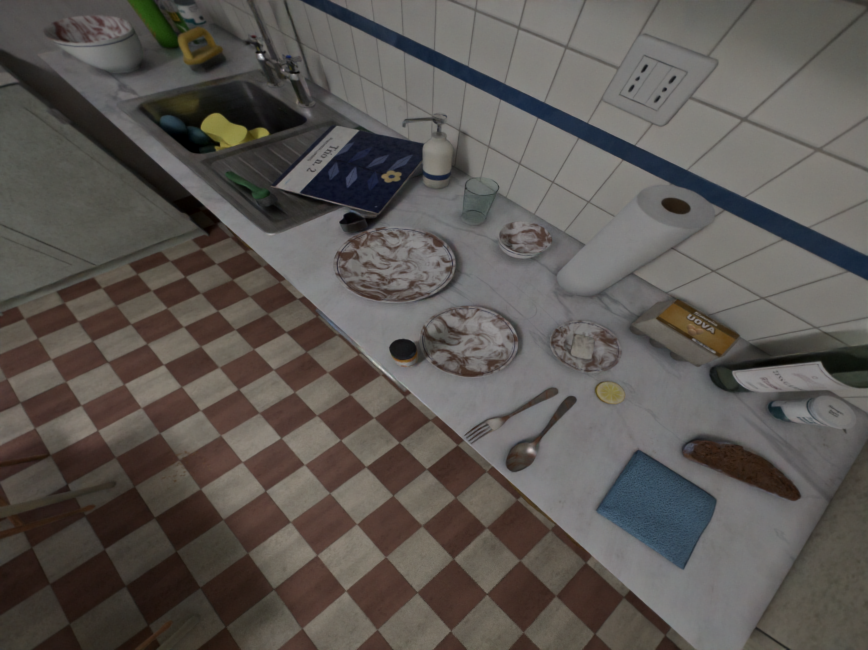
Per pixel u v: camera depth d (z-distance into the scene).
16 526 0.889
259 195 0.591
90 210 1.244
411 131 0.727
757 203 0.379
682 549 0.381
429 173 0.633
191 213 1.756
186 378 1.314
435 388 0.466
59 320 1.406
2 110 0.904
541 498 0.404
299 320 1.474
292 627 0.967
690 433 0.456
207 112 0.859
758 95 0.312
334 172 0.655
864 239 0.338
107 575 1.001
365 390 1.333
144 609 0.967
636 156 0.430
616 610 1.031
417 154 0.661
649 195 0.367
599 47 0.370
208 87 0.817
